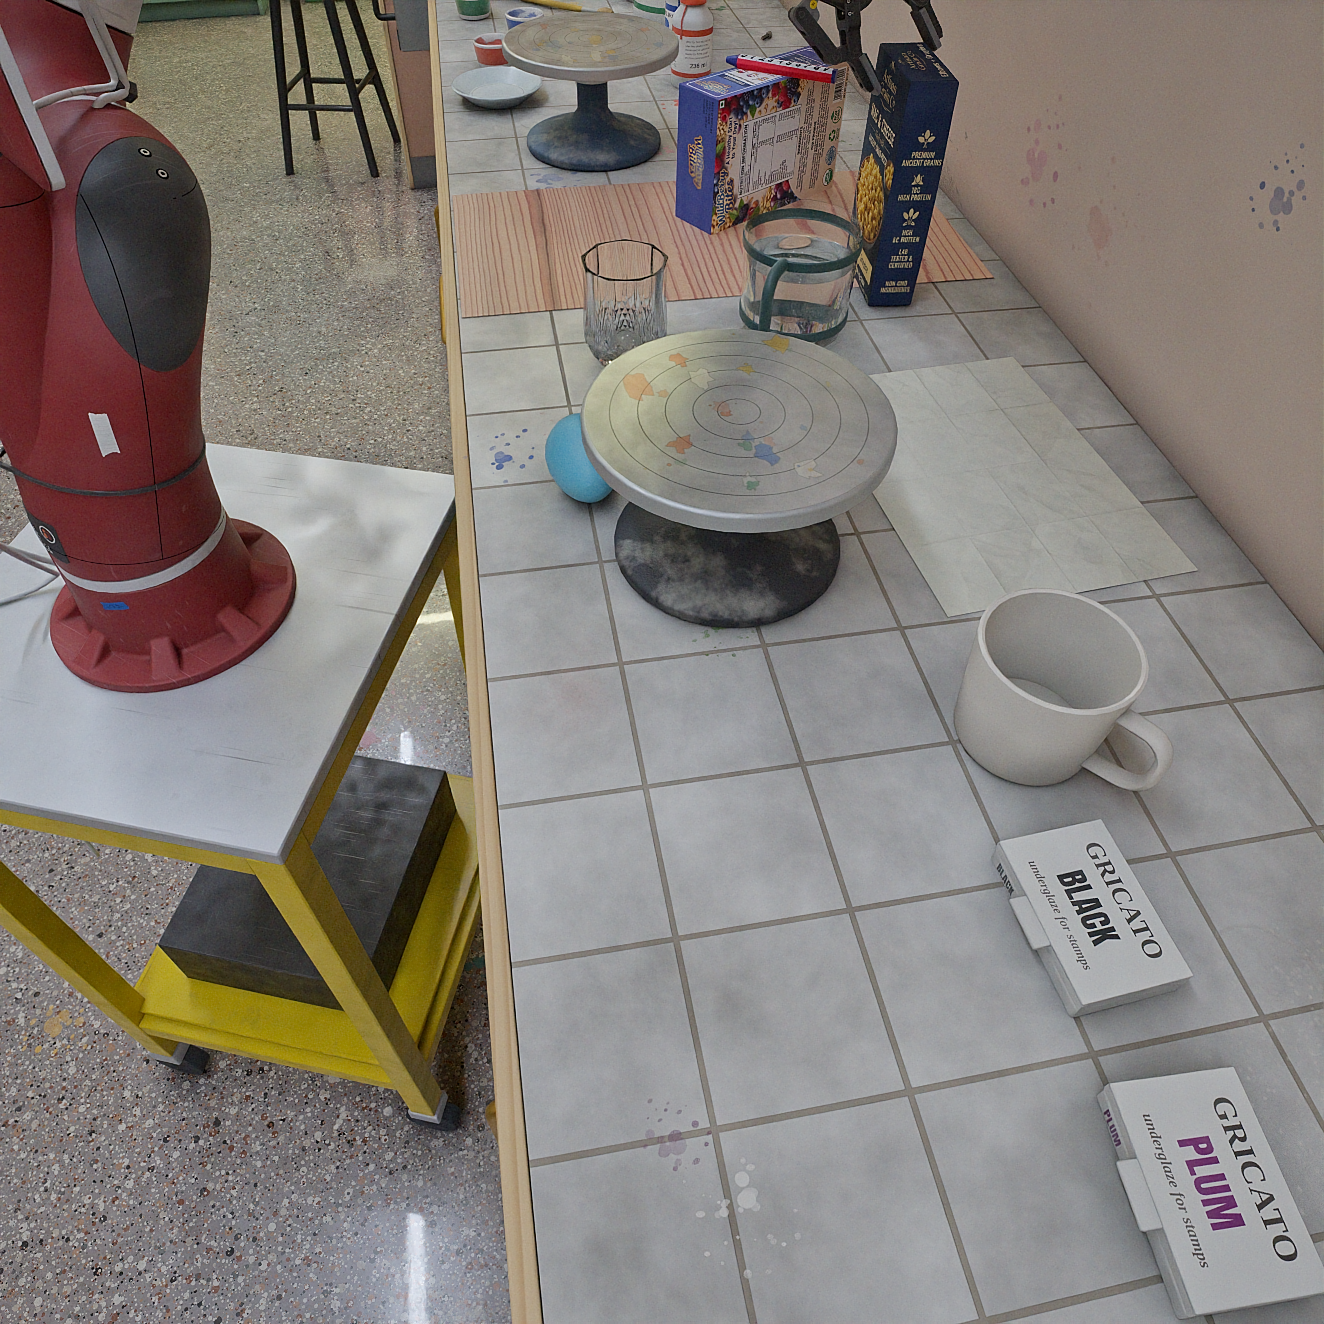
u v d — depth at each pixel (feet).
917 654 2.170
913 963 1.698
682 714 2.050
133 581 2.431
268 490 3.122
